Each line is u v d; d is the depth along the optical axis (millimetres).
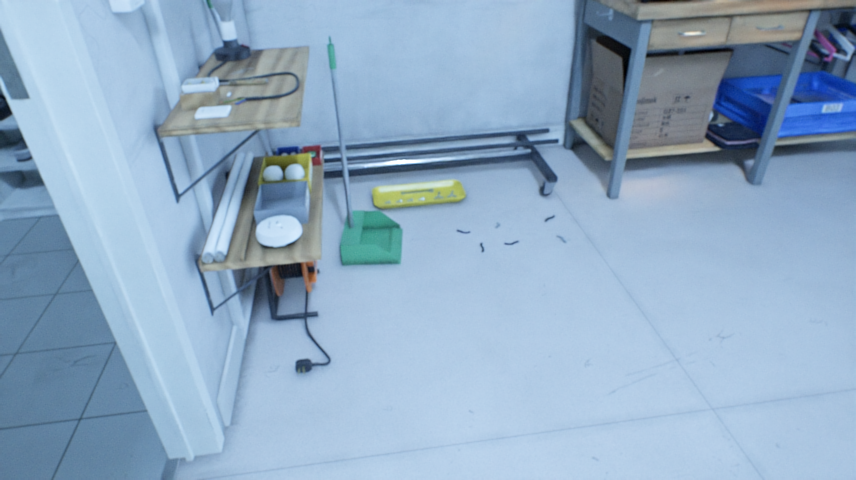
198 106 1194
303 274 1725
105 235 1027
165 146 1222
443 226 2271
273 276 1714
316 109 2652
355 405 1509
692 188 2477
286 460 1371
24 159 2328
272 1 2371
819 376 1544
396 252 2115
